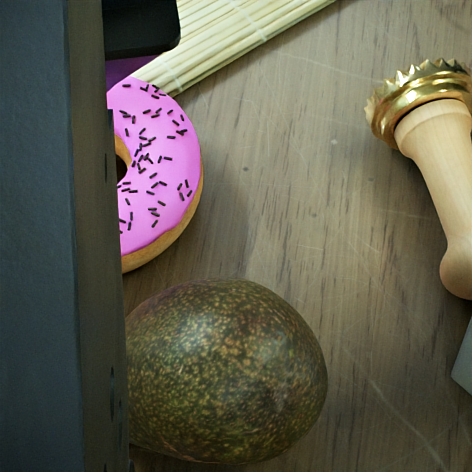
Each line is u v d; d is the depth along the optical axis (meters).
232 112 0.612
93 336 0.110
